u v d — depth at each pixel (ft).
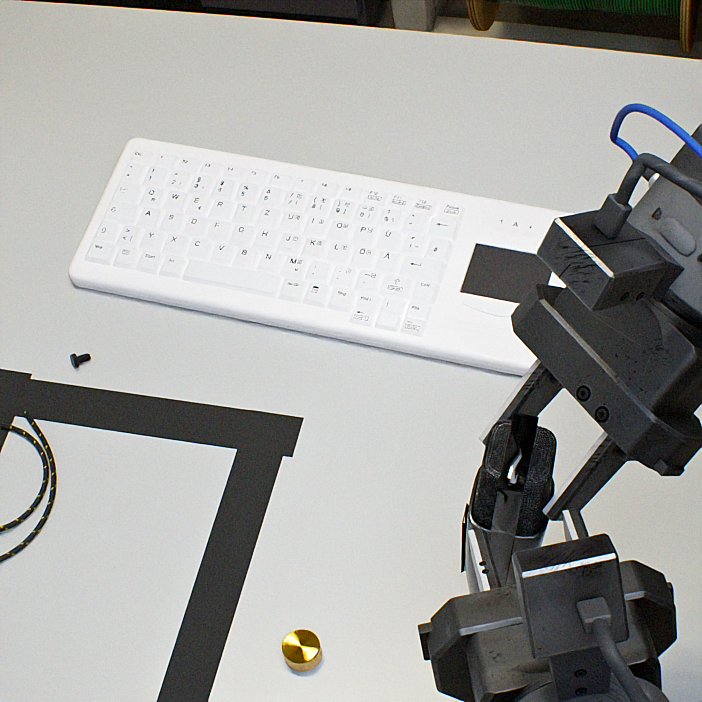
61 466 4.156
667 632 2.795
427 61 4.787
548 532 3.912
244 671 3.796
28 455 4.184
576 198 4.453
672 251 2.796
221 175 4.529
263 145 4.673
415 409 4.140
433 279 4.266
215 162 4.554
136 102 4.819
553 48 4.766
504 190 4.494
